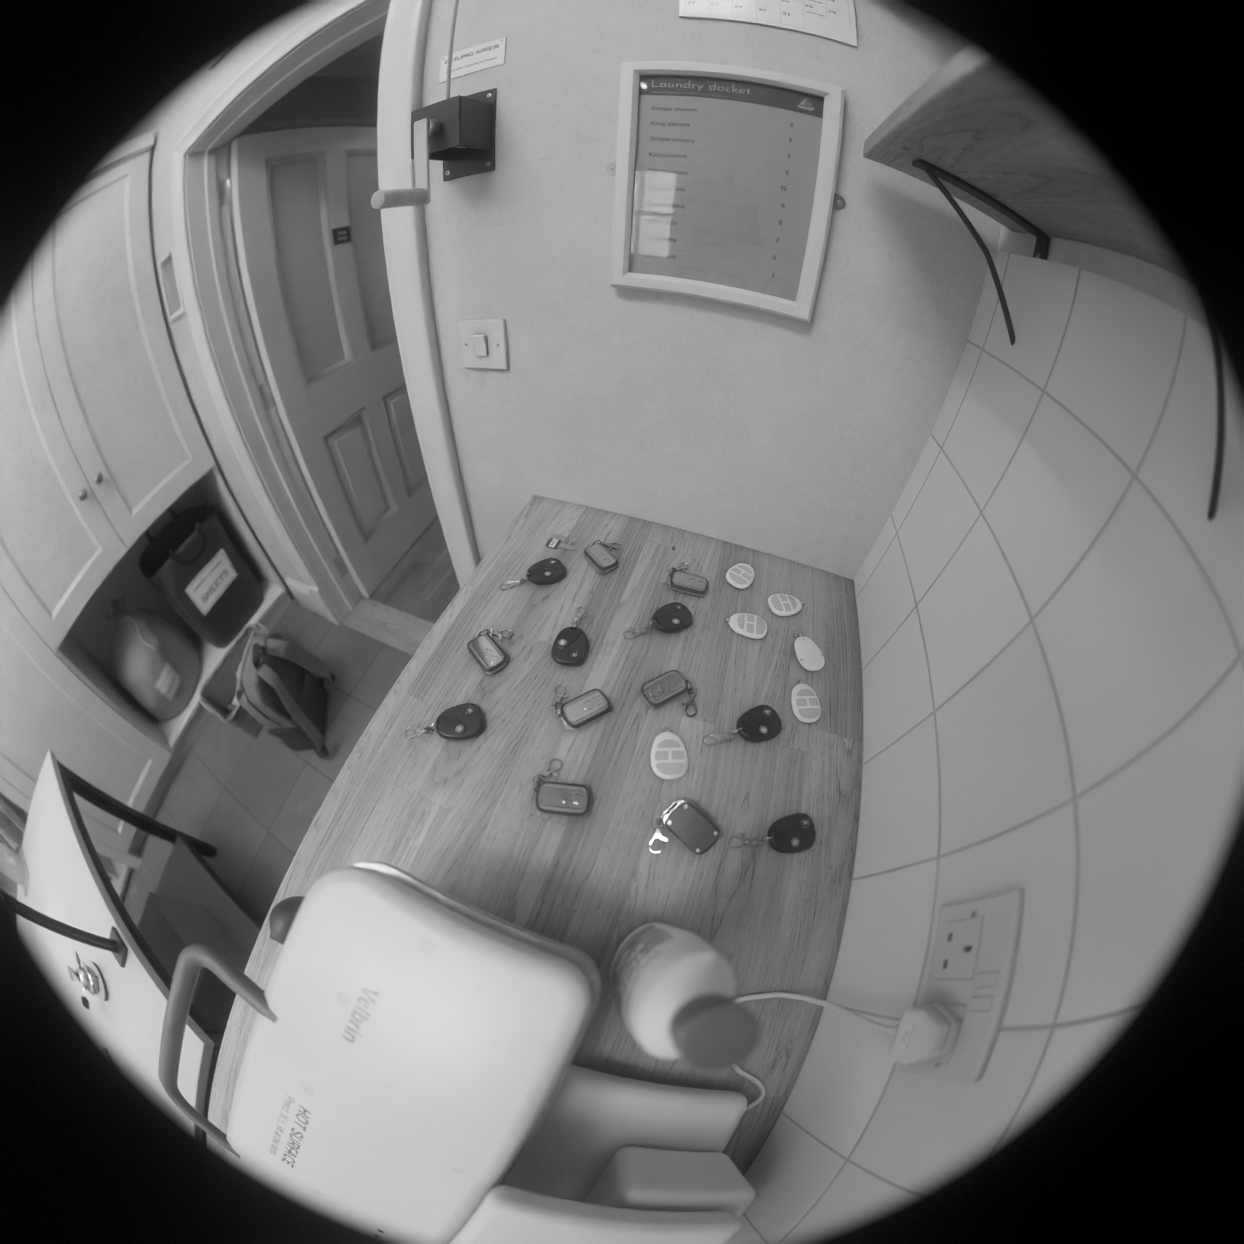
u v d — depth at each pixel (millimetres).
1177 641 57
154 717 1026
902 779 338
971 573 309
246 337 763
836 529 600
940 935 169
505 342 542
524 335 531
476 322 522
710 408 536
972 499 318
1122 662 104
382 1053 127
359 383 1290
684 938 205
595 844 385
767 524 645
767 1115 161
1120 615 111
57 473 370
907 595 444
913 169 156
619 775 436
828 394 455
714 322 442
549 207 370
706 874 364
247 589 1439
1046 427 190
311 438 1166
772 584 635
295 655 1157
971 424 320
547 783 415
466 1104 111
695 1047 96
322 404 1156
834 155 206
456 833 382
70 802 272
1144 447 78
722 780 433
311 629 1623
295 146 415
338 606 1614
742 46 117
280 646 1083
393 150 290
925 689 352
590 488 715
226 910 638
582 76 199
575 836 390
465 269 462
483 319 518
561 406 610
